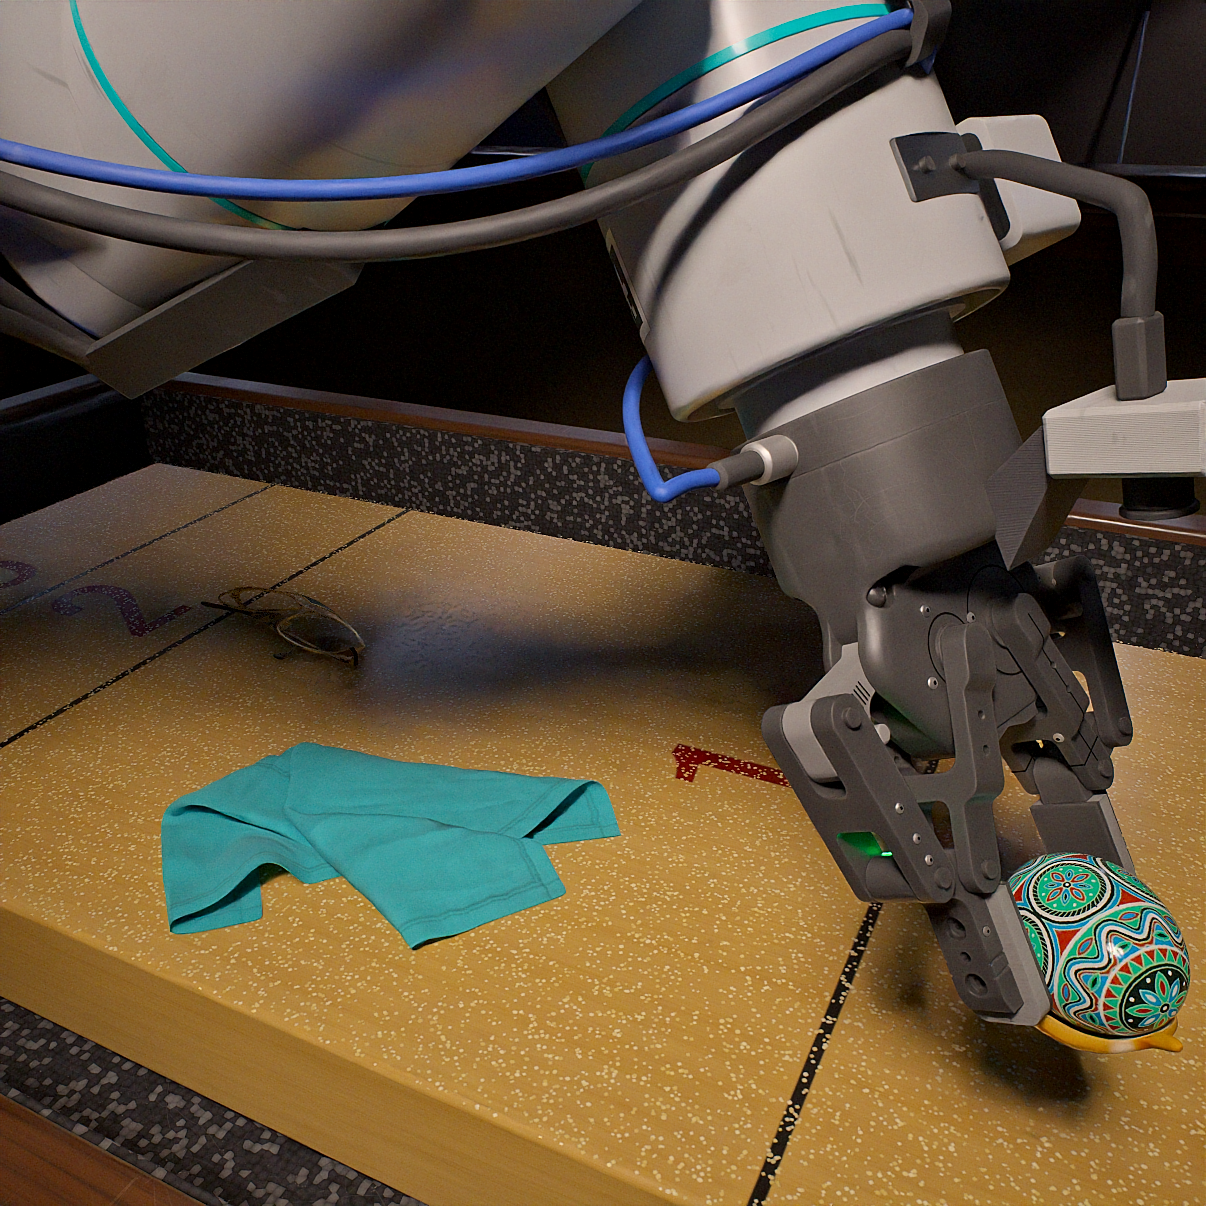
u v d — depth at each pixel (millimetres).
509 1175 436
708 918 522
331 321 2709
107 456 1193
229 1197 495
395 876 527
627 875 550
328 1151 492
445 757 643
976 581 312
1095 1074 440
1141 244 239
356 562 889
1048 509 276
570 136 306
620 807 599
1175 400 239
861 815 274
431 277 2531
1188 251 1840
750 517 946
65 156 240
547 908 529
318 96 242
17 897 540
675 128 256
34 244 309
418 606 818
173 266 298
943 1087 436
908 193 268
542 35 231
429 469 1080
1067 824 334
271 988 486
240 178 244
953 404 280
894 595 290
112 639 777
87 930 519
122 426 1203
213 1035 496
